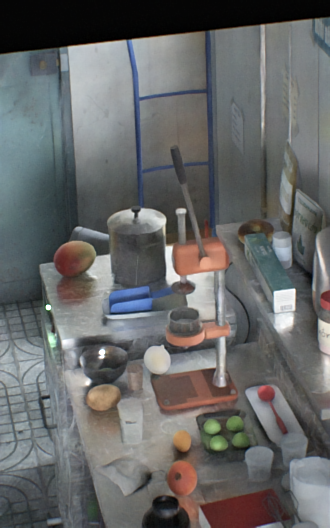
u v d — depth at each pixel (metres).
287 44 3.785
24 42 0.991
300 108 3.727
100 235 5.091
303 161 3.752
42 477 5.375
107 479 3.720
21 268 6.597
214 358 4.251
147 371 4.202
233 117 4.473
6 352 6.238
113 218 4.582
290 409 3.951
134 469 3.716
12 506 5.220
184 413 3.987
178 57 6.359
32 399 5.878
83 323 4.348
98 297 4.496
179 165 3.761
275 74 3.936
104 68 6.305
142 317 4.364
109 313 4.390
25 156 6.411
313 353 3.042
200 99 6.450
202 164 6.342
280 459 3.764
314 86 3.581
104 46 6.270
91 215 6.537
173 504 3.439
